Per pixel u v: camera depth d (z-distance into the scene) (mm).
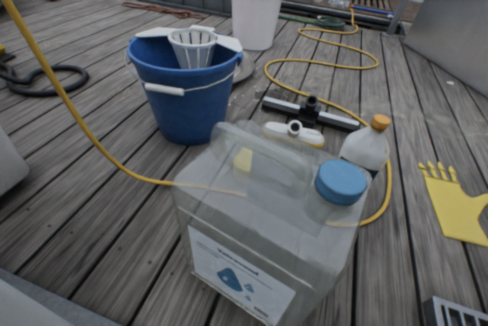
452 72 1302
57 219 555
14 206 569
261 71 1154
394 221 627
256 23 1215
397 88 1149
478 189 731
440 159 814
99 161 687
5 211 558
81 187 621
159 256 517
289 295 315
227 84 664
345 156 535
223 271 388
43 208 572
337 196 270
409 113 1001
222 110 724
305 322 455
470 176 768
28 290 441
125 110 860
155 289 472
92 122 801
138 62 567
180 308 453
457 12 1259
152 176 664
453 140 895
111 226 554
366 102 1033
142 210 590
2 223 538
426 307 480
